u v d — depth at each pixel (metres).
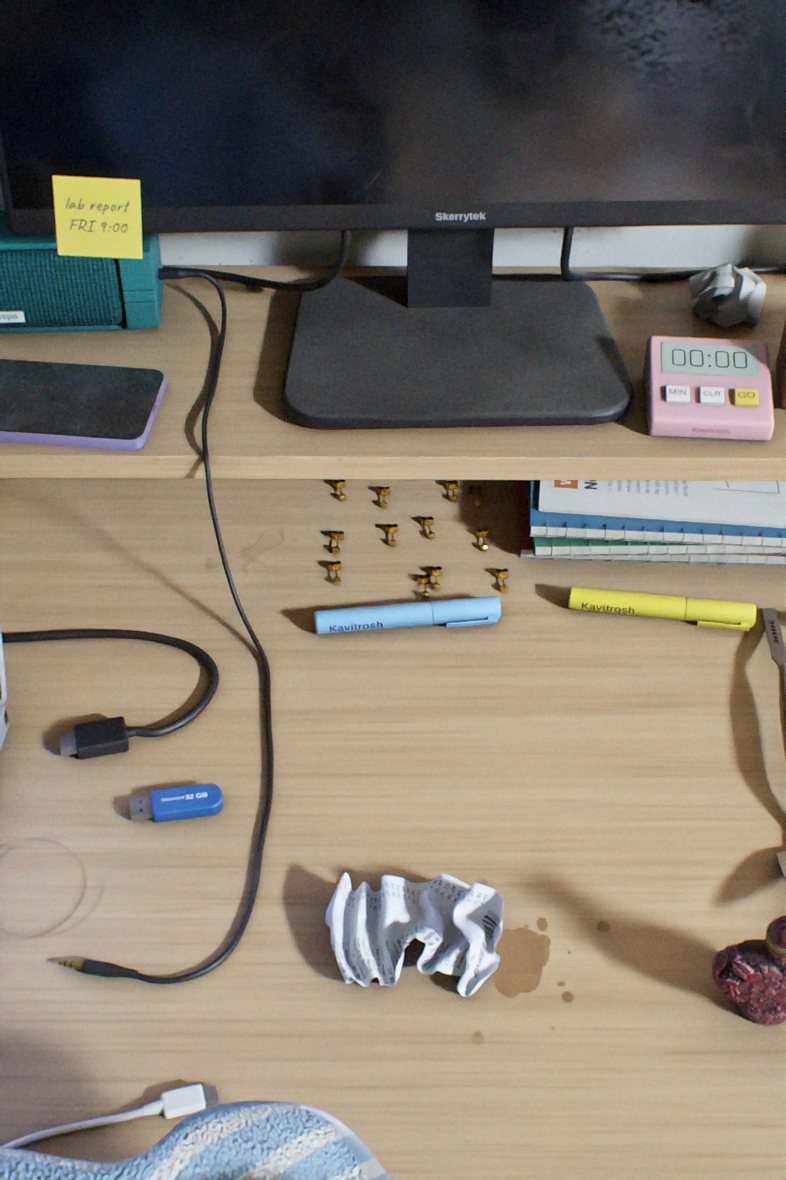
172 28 0.826
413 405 0.939
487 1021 0.761
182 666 0.938
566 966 0.785
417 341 0.990
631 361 0.998
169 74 0.842
